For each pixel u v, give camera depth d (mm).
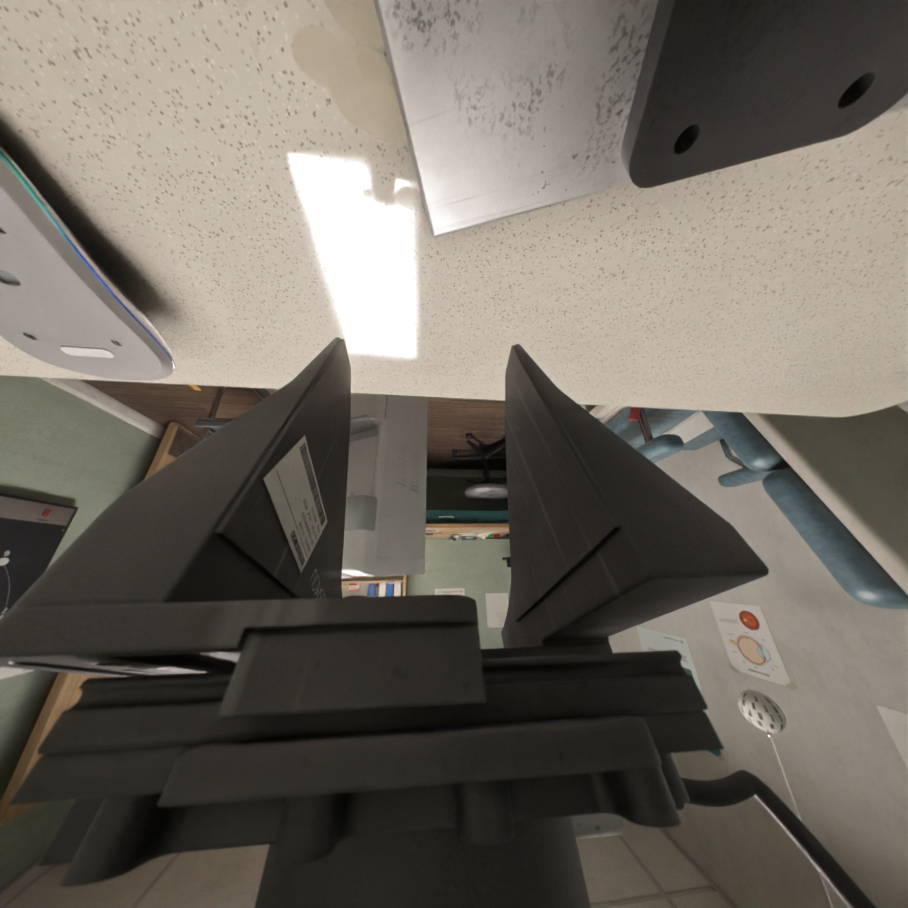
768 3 61
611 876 1317
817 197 110
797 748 1014
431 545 2662
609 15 67
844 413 269
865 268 137
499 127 84
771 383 223
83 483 1576
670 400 244
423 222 116
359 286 142
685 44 66
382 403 899
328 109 87
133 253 126
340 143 94
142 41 76
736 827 1198
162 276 136
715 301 153
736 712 1209
